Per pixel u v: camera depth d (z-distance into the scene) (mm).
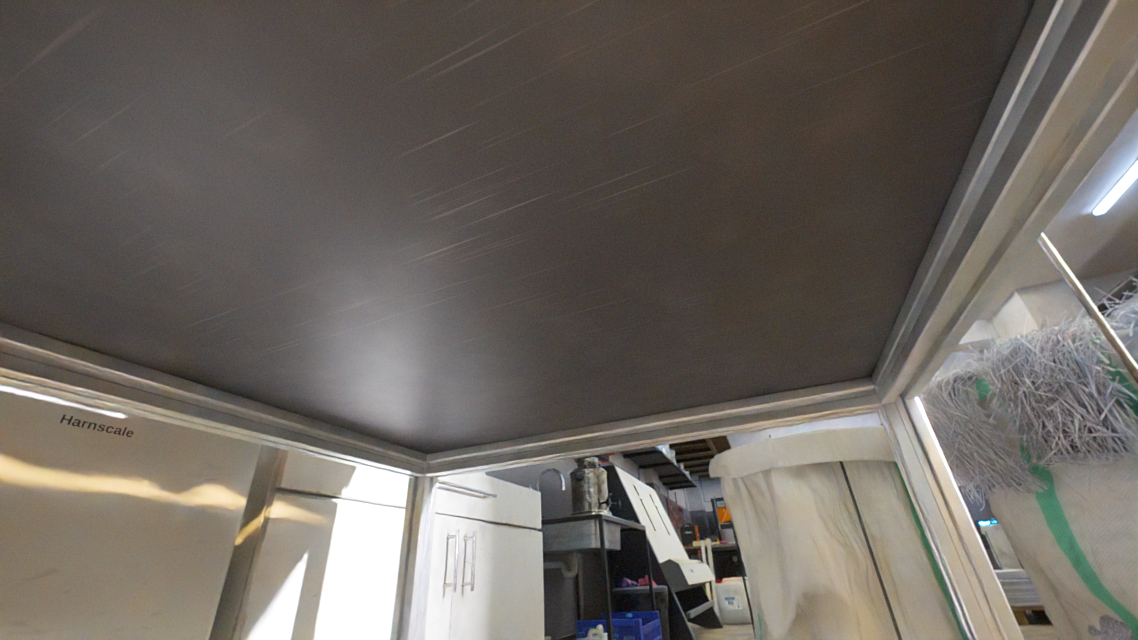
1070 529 1012
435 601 1262
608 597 2384
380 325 488
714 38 242
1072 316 4572
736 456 1714
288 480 946
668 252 401
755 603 1592
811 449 1539
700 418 779
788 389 726
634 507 3931
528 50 242
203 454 805
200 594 754
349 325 485
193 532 765
